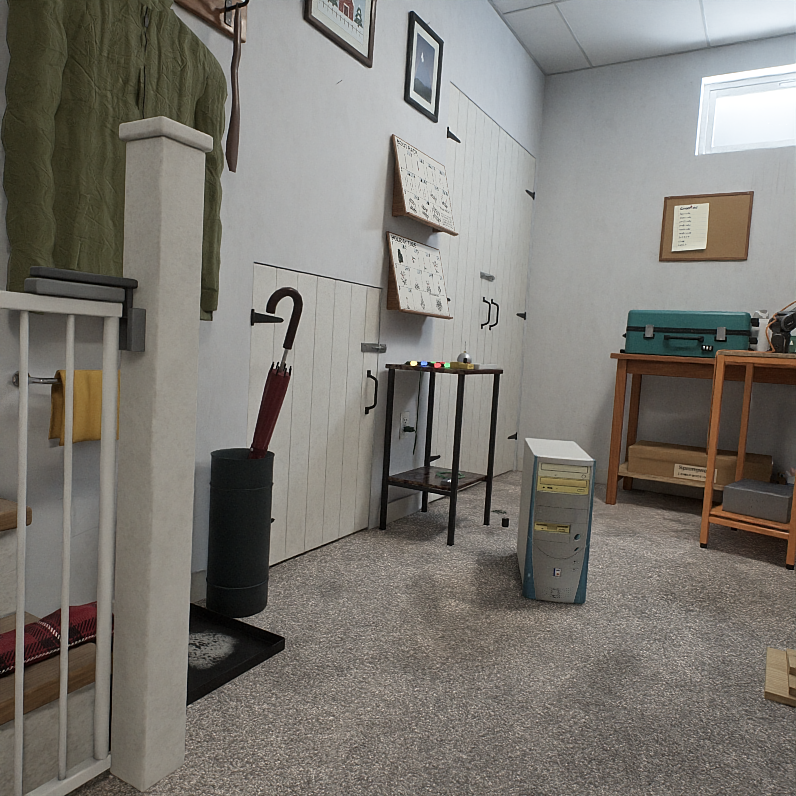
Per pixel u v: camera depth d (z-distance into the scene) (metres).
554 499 1.836
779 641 1.686
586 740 1.200
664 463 3.080
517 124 3.451
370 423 2.428
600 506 3.099
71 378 0.873
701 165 3.356
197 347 1.009
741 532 2.770
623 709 1.313
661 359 2.978
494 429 2.610
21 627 0.843
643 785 1.082
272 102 1.816
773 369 2.785
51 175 1.196
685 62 3.377
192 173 0.971
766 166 3.206
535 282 3.837
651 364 3.041
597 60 3.529
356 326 2.288
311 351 2.076
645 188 3.501
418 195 2.460
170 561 1.000
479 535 2.492
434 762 1.110
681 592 2.003
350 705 1.269
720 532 2.749
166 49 1.374
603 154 3.608
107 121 1.272
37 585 1.340
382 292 2.415
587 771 1.110
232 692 1.291
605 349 3.641
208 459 1.726
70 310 0.857
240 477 1.602
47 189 1.190
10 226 1.162
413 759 1.115
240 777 1.043
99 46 1.245
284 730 1.176
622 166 3.558
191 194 0.972
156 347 0.943
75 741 1.011
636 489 3.558
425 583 1.950
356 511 2.397
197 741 1.129
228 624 1.576
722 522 2.444
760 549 2.528
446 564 2.134
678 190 3.417
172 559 1.004
